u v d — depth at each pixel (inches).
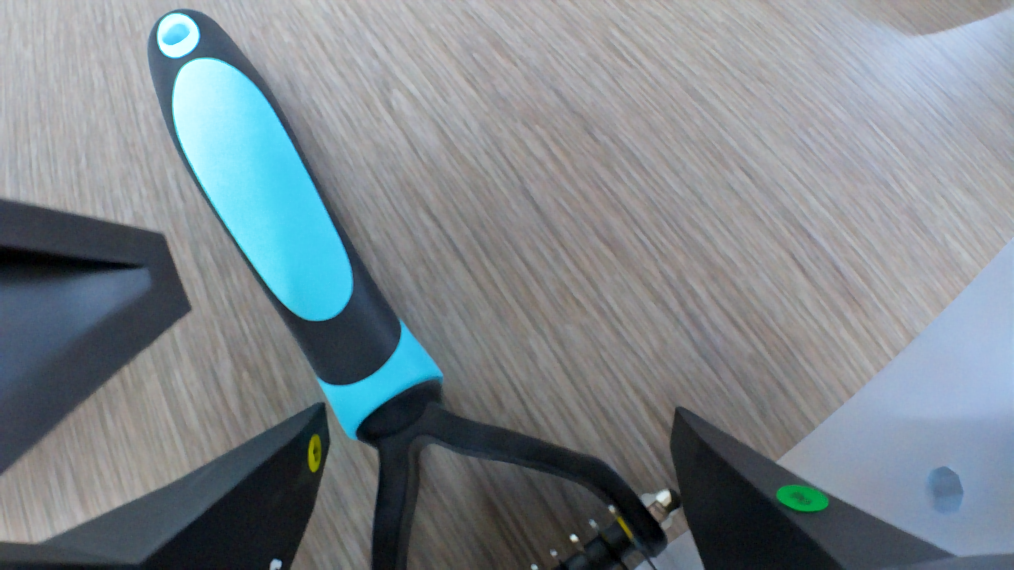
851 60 6.68
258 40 6.78
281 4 7.09
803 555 2.59
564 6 6.97
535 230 5.53
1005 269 5.47
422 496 4.49
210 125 4.58
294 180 4.55
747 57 6.62
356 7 7.00
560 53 6.58
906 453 4.65
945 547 4.26
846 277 5.33
